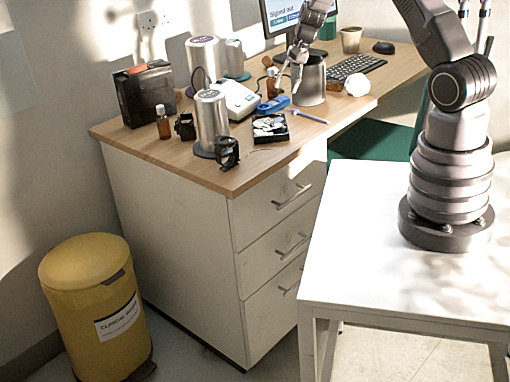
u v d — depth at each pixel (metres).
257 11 2.153
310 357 1.164
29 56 1.530
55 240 1.767
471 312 1.021
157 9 1.788
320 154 1.631
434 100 1.087
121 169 1.714
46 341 1.855
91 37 1.652
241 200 1.410
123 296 1.645
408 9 1.084
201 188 1.446
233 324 1.650
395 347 1.814
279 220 1.571
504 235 1.205
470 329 1.018
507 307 1.025
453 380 1.691
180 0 1.858
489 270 1.114
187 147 1.543
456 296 1.059
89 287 1.549
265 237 1.543
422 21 1.061
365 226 1.273
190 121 1.536
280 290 1.691
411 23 1.086
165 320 2.006
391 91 1.780
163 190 1.590
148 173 1.608
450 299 1.053
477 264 1.132
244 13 2.102
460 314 1.019
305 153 1.569
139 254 1.900
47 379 1.826
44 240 1.737
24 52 1.512
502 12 1.899
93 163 1.787
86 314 1.596
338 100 1.739
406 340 1.835
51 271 1.589
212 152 1.483
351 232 1.258
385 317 1.055
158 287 1.910
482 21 1.217
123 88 1.597
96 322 1.617
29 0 1.487
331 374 1.580
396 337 1.849
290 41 2.092
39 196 1.678
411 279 1.108
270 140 1.516
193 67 1.813
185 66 1.958
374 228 1.264
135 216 1.792
